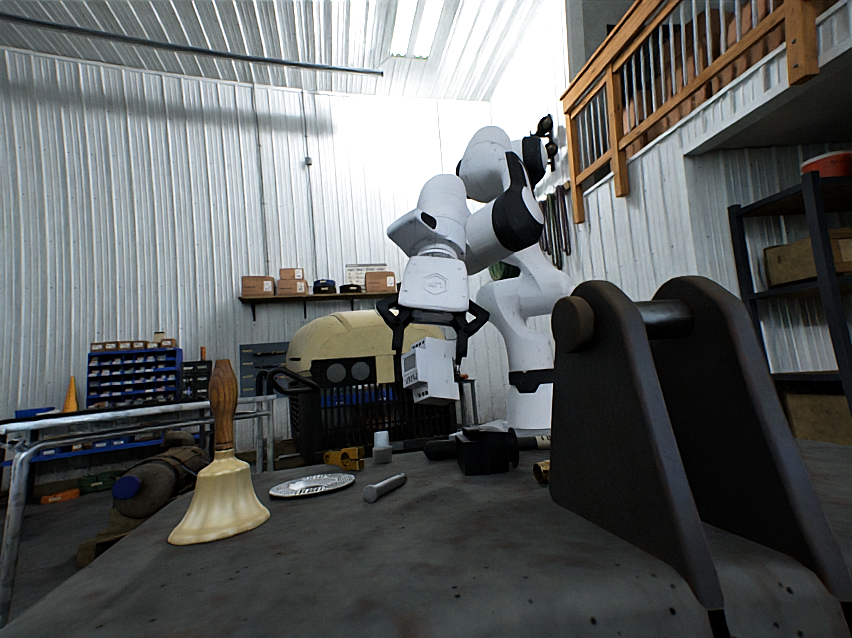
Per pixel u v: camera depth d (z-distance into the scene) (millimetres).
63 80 6936
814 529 313
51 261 6582
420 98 8034
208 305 6872
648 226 4554
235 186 7190
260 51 6837
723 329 348
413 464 674
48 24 6017
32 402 6330
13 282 6470
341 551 360
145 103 7084
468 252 789
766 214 4147
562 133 5980
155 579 361
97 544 3280
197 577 351
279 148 7408
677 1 4151
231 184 7182
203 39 6630
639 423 317
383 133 7814
